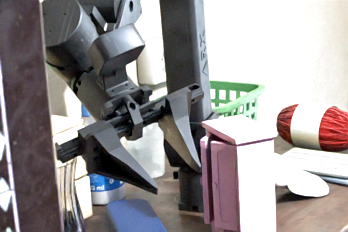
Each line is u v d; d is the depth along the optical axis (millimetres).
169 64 1270
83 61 943
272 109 2040
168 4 1240
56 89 1438
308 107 1571
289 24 2068
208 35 1789
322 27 2214
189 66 1260
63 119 1315
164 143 1322
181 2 1233
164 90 1684
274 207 1198
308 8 2140
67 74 954
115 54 872
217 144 1176
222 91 1854
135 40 882
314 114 1552
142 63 1596
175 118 925
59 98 1446
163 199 1405
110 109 916
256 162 1171
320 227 1259
